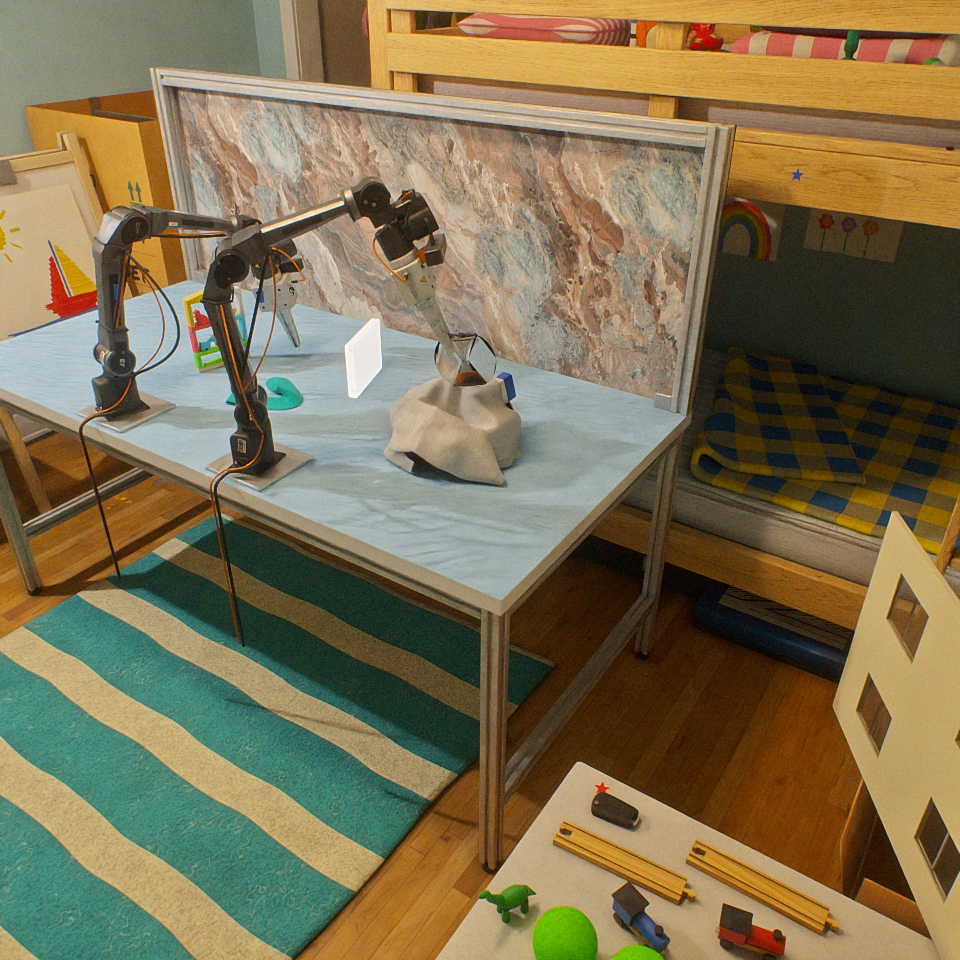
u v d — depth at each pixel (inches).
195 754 79.22
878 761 52.37
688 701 85.70
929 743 46.27
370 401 77.39
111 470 123.26
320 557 105.12
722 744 81.03
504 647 57.36
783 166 67.54
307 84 82.67
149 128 105.81
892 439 95.76
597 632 94.39
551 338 81.56
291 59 141.86
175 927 65.09
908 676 48.79
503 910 45.87
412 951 63.89
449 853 70.92
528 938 45.55
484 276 82.76
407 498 63.53
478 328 85.92
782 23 62.89
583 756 79.67
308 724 82.43
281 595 99.03
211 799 75.00
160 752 79.39
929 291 103.98
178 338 69.23
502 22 85.31
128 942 64.07
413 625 94.53
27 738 80.68
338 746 80.16
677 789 76.58
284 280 79.07
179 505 115.54
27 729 81.62
